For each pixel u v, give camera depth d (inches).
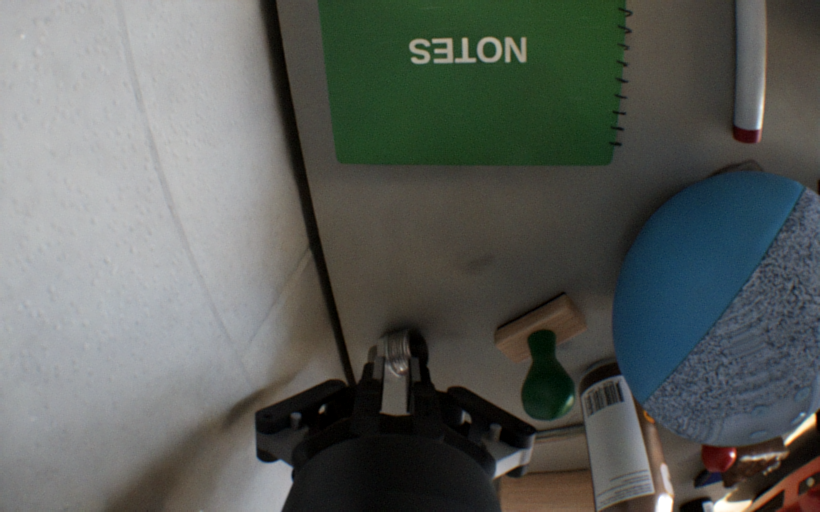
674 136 6.78
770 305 3.35
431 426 5.19
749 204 4.41
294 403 6.14
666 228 5.68
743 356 3.42
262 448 5.30
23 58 2.93
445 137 7.54
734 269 4.00
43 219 3.15
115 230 4.17
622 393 7.85
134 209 4.53
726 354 3.63
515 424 5.48
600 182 7.57
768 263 3.62
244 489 5.76
